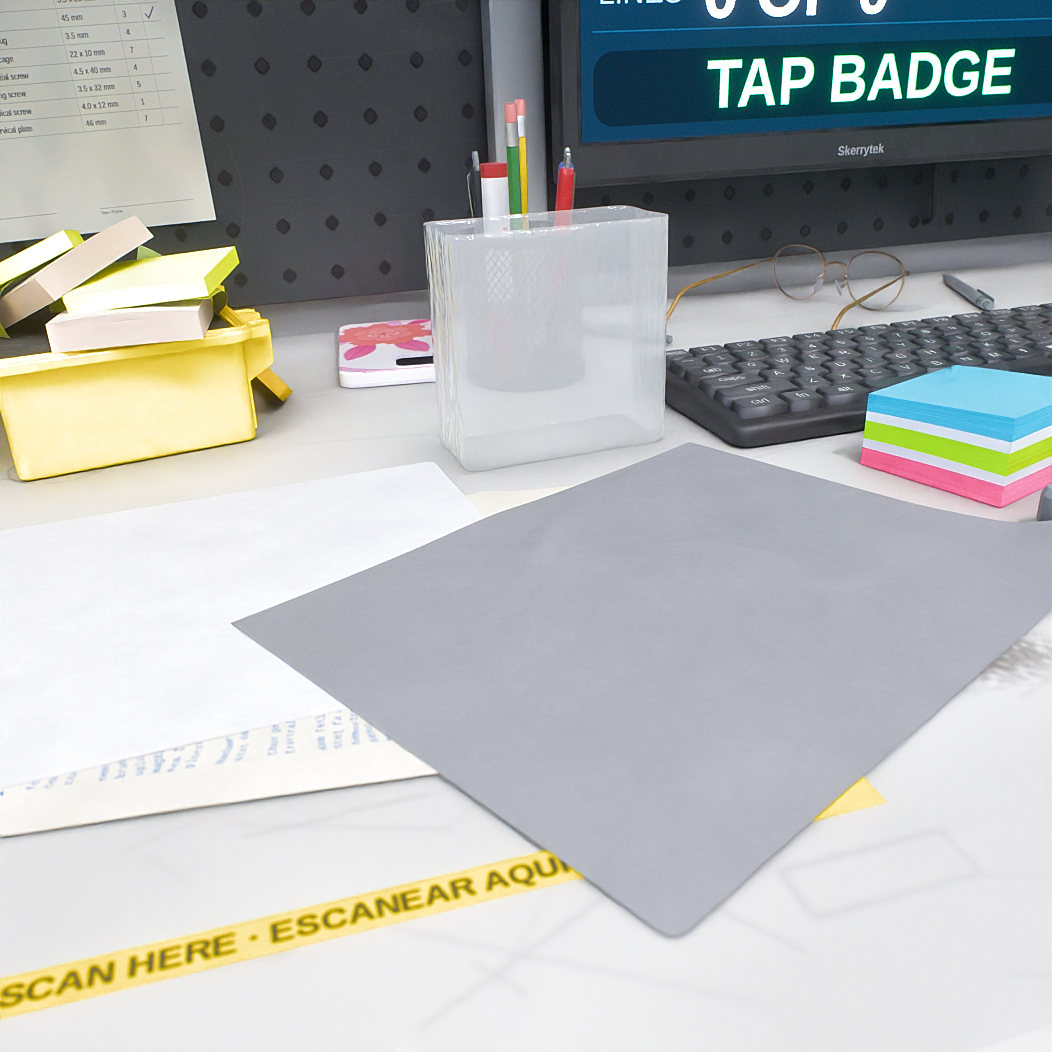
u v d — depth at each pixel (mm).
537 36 751
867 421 505
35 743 318
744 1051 211
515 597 391
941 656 346
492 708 325
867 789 284
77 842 278
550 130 807
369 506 486
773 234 896
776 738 306
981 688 329
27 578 425
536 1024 219
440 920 248
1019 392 480
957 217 942
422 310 856
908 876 255
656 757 299
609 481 503
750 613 376
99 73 704
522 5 739
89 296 528
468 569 416
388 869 264
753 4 731
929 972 228
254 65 730
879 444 503
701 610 379
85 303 530
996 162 931
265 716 326
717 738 307
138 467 553
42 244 547
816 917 244
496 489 504
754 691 329
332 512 481
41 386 523
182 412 561
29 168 714
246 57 727
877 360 613
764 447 544
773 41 745
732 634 363
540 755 302
